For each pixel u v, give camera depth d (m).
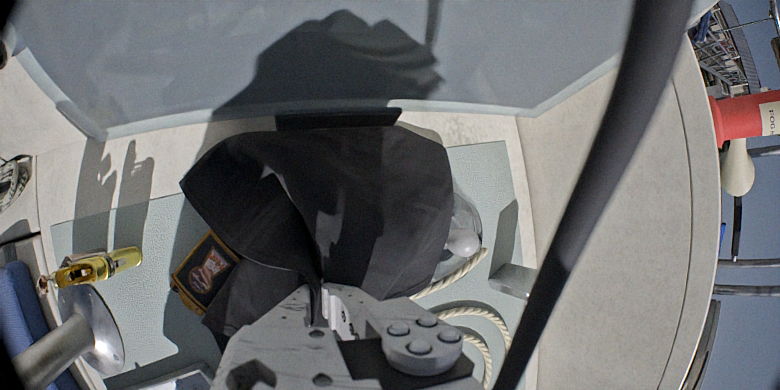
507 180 0.276
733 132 0.118
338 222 0.136
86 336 0.079
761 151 0.170
